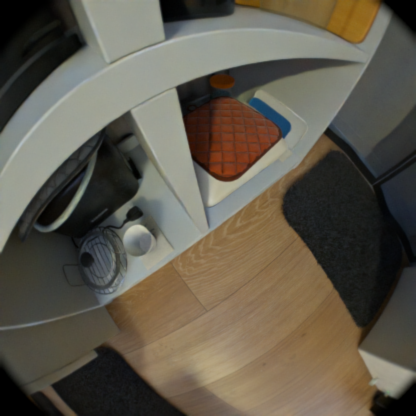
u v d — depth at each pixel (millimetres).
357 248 403
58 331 164
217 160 268
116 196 344
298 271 408
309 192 470
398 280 351
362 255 398
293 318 364
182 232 382
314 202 458
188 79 55
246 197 407
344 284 370
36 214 174
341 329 331
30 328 100
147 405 234
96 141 202
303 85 273
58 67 55
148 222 385
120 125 391
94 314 311
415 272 263
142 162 445
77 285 276
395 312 244
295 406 223
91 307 282
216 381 301
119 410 195
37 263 196
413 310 164
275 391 271
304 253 423
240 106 313
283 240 437
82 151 190
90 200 289
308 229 426
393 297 306
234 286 402
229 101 319
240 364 323
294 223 442
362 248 399
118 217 395
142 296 392
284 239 438
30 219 168
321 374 273
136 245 349
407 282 279
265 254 427
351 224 432
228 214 394
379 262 379
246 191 411
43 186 178
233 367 320
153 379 296
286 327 357
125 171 330
